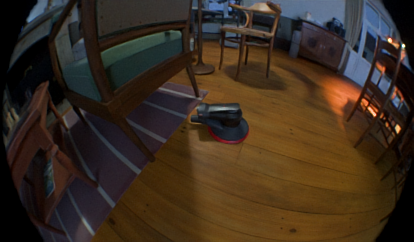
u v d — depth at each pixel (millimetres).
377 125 623
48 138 146
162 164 487
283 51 2598
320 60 2080
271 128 650
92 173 389
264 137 603
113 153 491
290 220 295
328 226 213
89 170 395
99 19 159
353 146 489
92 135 558
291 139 587
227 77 1114
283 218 307
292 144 562
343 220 193
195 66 1191
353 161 409
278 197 375
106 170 419
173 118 689
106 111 304
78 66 251
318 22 1699
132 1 212
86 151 469
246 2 2286
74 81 303
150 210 338
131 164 463
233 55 1736
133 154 502
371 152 399
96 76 232
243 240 268
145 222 299
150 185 412
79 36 829
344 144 520
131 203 343
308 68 1716
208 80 1058
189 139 593
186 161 505
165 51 537
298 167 462
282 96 908
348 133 588
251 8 938
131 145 538
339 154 473
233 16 2865
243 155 529
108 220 263
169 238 269
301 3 1728
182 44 634
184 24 531
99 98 288
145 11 279
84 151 466
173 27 463
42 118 161
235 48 2168
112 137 564
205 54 1730
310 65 1941
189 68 724
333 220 222
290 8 1984
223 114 561
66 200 228
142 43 400
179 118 690
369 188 220
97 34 184
